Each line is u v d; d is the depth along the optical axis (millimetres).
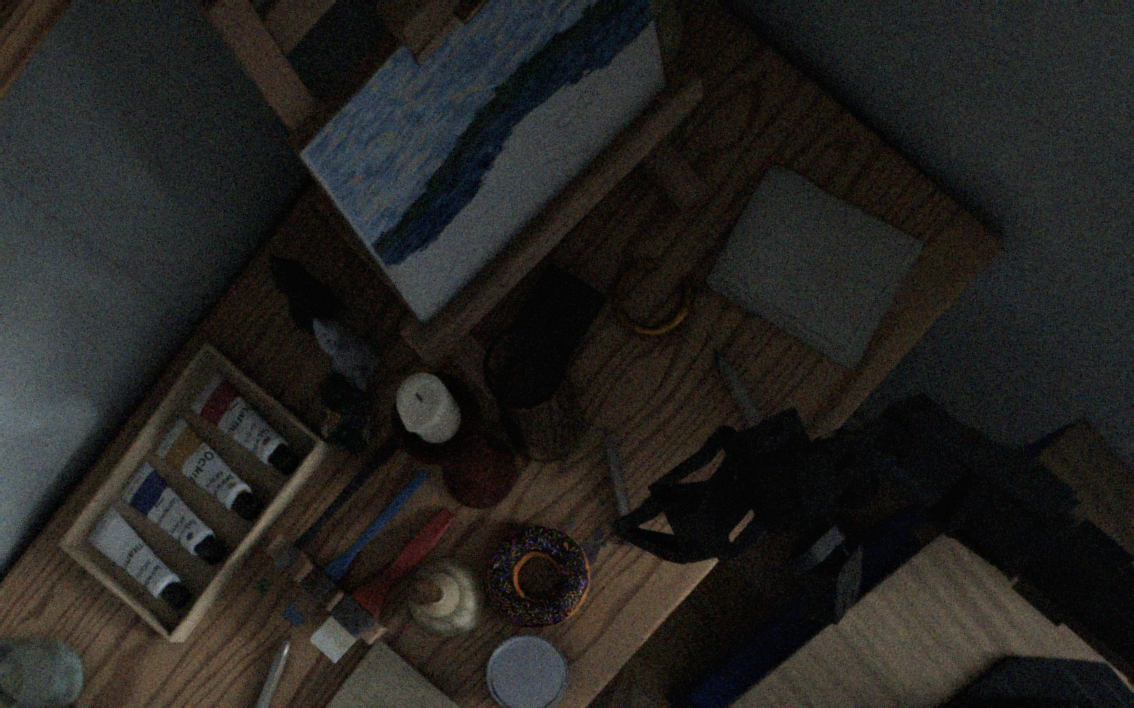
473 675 983
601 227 938
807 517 607
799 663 919
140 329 958
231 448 998
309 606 966
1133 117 694
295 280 878
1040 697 882
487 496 958
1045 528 509
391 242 773
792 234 903
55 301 839
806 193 896
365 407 955
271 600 1008
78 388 948
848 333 906
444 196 771
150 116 776
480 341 961
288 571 980
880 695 910
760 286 911
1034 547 511
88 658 1041
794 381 922
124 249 861
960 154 862
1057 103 735
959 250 895
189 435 994
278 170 951
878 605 905
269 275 986
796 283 909
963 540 541
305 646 1006
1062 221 836
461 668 985
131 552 1004
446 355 966
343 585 996
